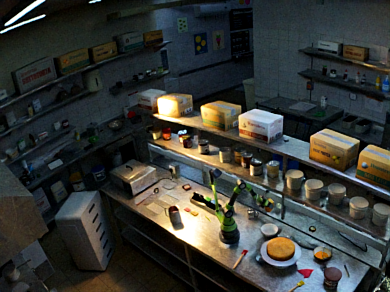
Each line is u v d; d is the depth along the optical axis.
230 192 3.360
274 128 2.411
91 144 4.379
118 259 4.005
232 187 3.424
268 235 2.816
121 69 4.677
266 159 5.617
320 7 3.974
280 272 2.588
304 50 4.369
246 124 2.450
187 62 7.013
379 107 4.508
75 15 3.465
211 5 6.254
